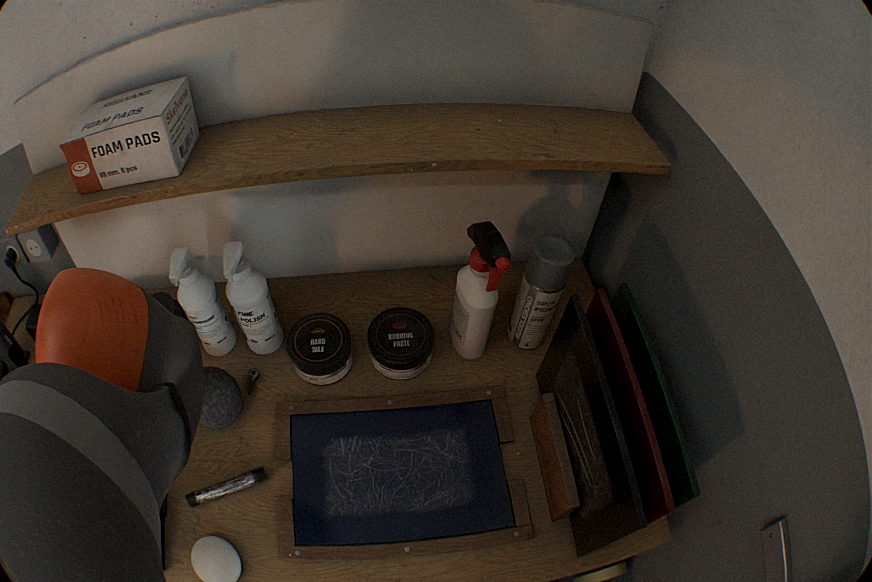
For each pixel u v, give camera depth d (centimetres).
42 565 7.0
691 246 59.7
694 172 56.6
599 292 58.3
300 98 58.1
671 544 60.8
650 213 70.2
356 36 52.4
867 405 24.7
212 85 53.4
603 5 53.8
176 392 26.5
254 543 54.6
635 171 57.8
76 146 42.5
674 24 52.5
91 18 39.7
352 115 59.0
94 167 45.8
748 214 46.2
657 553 64.7
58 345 23.2
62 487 10.9
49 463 11.3
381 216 76.9
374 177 70.6
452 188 74.4
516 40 55.4
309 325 72.0
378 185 72.0
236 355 73.8
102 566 9.5
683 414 62.4
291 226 75.6
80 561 8.7
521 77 60.0
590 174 75.2
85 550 9.4
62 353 23.3
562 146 57.1
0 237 62.4
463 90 60.9
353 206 74.5
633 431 49.4
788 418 38.6
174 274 56.1
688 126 56.0
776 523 35.2
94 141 42.9
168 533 52.8
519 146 56.3
